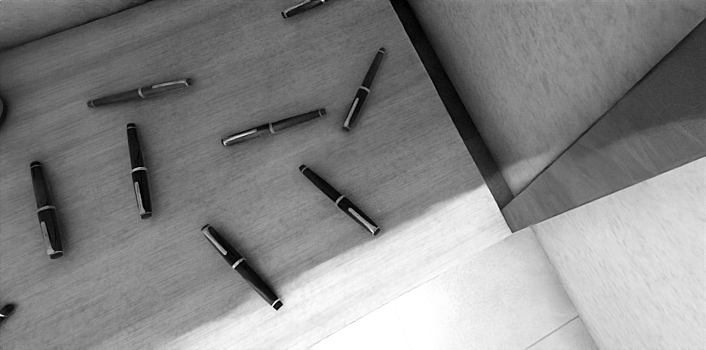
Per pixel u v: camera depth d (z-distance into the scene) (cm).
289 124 47.4
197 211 44.2
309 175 45.0
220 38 53.0
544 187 26.3
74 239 42.6
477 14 39.2
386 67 52.0
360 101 48.5
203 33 53.2
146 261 42.0
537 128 37.2
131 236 42.9
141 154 45.8
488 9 35.8
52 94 49.1
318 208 44.7
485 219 44.7
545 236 51.9
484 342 51.7
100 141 47.0
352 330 51.8
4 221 43.1
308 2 54.0
